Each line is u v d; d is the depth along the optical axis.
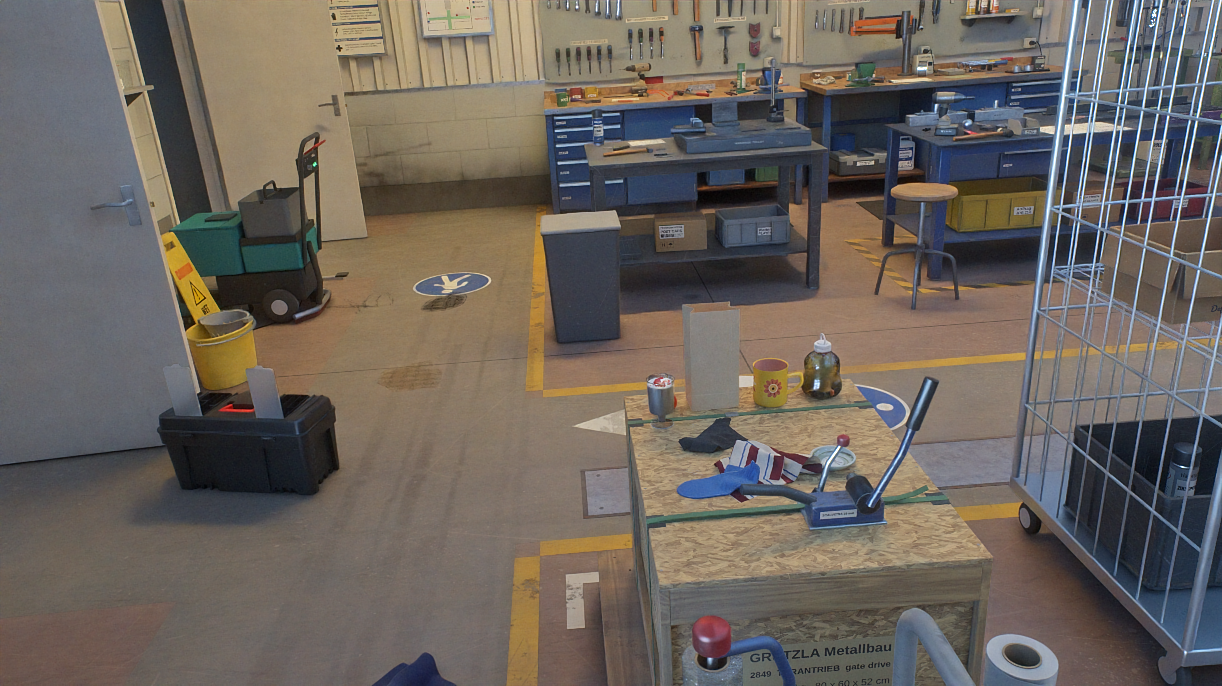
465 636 2.469
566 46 7.209
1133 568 2.294
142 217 3.358
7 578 2.880
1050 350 4.080
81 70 3.157
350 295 5.508
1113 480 2.349
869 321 4.560
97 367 3.532
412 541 2.922
